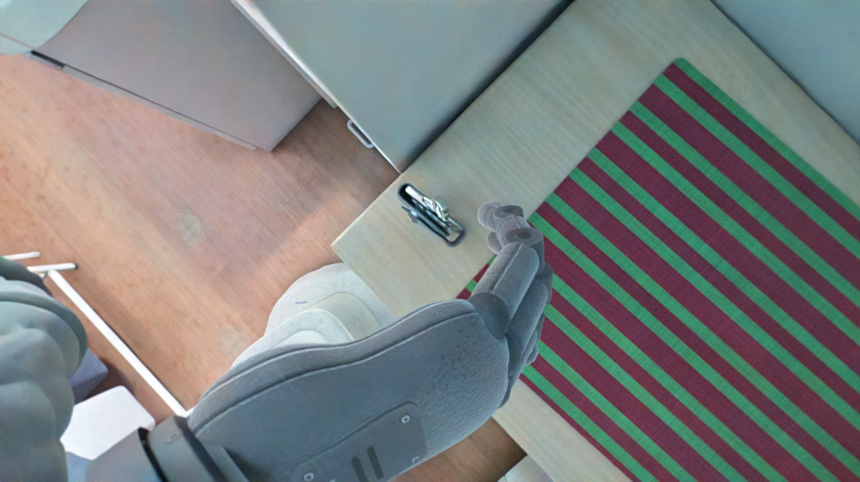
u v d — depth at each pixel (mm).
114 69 694
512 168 367
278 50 884
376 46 172
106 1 600
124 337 1404
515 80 363
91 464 88
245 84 980
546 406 372
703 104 347
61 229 1410
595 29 356
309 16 126
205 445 92
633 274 358
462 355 115
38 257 1421
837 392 346
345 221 1321
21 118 1407
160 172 1370
